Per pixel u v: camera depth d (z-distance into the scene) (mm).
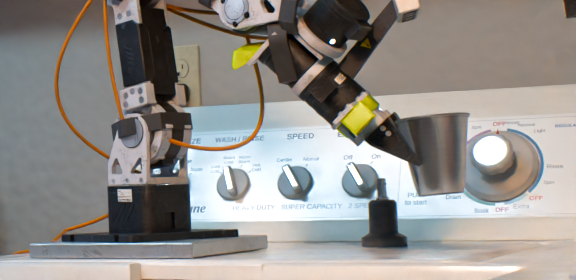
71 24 2346
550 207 1777
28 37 2388
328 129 1988
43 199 2354
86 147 2318
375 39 1501
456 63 2015
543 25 1956
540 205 1785
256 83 2170
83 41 2332
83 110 2325
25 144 2379
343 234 1898
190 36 2232
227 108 2090
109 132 2297
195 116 2111
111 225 1672
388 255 1480
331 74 1500
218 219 2004
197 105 2214
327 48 1484
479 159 1802
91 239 1624
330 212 1923
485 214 1814
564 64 1939
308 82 1502
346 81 1500
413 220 1859
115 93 1657
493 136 1808
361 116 1432
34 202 2363
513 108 1868
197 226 2016
